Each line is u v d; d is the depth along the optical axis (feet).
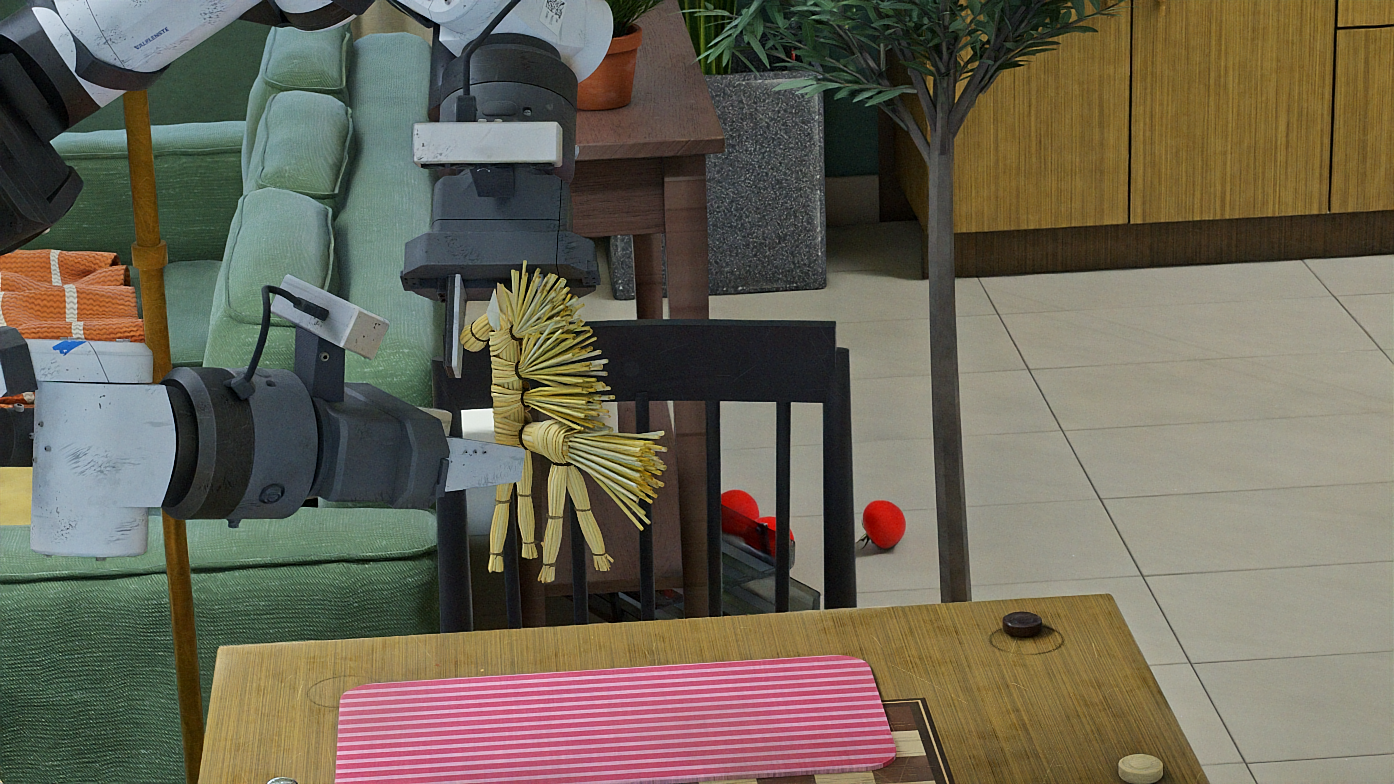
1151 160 19.525
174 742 10.788
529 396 6.499
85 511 5.848
